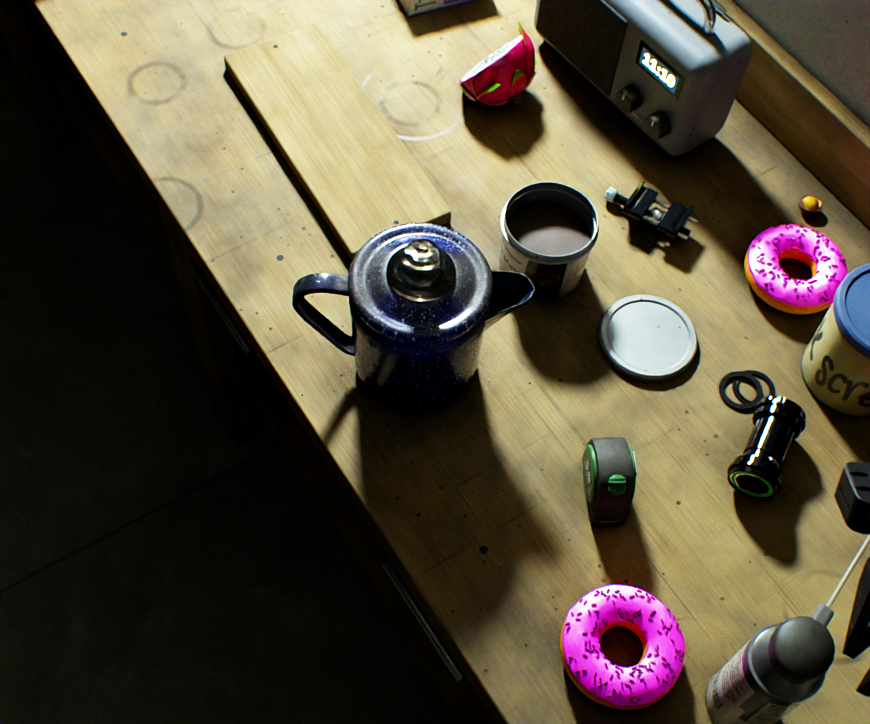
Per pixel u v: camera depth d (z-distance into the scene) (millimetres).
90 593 1886
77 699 1797
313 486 1759
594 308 1143
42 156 2361
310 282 975
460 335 954
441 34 1333
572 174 1232
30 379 2088
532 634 966
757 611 986
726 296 1158
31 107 2352
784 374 1113
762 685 824
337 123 1229
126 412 2063
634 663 958
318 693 1819
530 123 1267
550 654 958
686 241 1192
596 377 1101
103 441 2031
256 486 2000
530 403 1083
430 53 1316
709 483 1048
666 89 1166
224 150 1226
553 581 992
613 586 962
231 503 1981
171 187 1196
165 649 1844
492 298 1022
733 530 1025
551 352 1113
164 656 1838
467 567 995
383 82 1289
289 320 1118
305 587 1909
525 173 1229
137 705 1796
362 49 1314
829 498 1046
